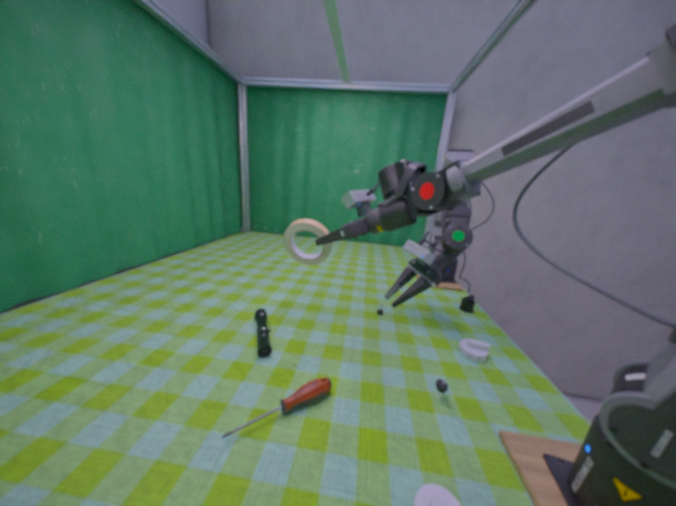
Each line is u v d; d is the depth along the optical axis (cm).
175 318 48.2
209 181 101.7
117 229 66.9
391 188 39.3
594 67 99.0
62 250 54.0
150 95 71.6
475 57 79.1
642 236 111.6
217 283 65.4
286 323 49.4
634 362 22.5
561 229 115.9
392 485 23.8
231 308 53.5
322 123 115.7
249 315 51.3
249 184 128.2
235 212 122.9
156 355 38.2
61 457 24.1
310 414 30.4
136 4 65.1
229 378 34.8
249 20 113.2
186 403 30.6
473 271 127.1
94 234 60.2
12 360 35.2
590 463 21.6
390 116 111.9
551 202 113.6
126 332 43.0
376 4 104.5
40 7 47.4
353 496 22.7
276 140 120.2
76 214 56.6
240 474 23.7
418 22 103.9
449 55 105.2
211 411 29.8
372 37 107.7
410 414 31.5
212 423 28.4
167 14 70.2
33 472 22.8
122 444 25.5
